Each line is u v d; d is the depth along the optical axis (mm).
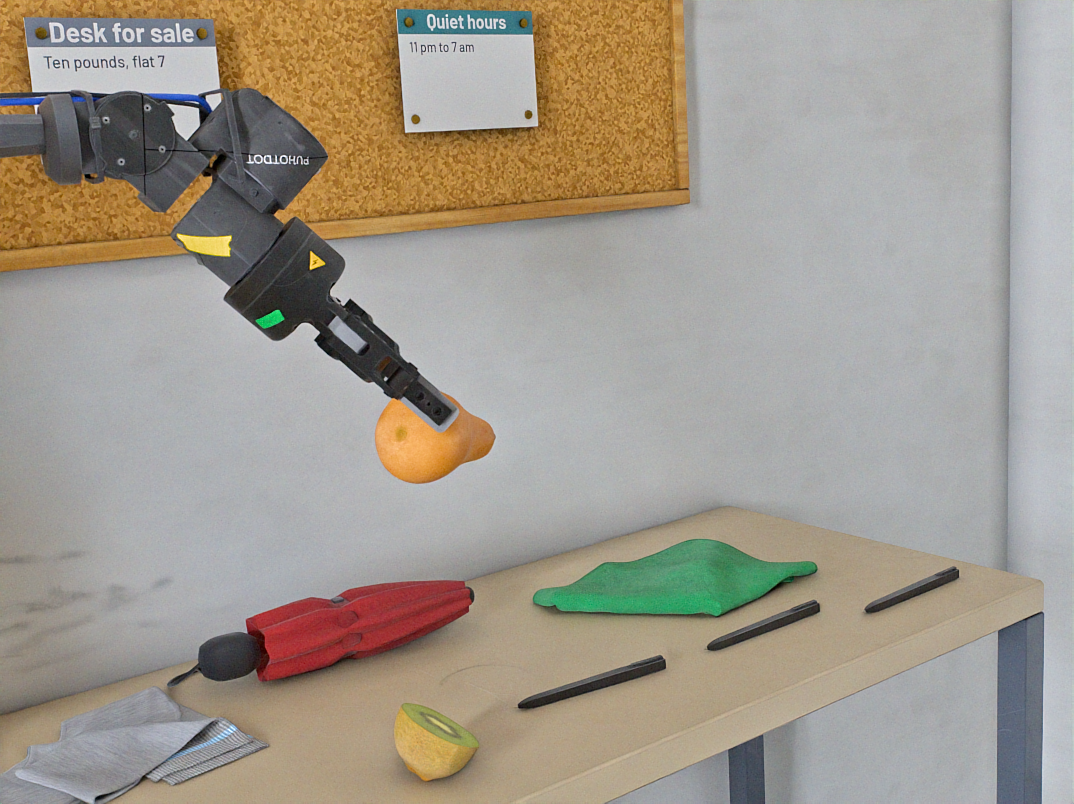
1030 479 1847
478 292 1290
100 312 1070
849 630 1126
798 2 1512
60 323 1051
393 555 1266
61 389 1058
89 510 1083
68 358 1058
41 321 1042
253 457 1166
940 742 1848
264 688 1075
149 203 877
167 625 1135
